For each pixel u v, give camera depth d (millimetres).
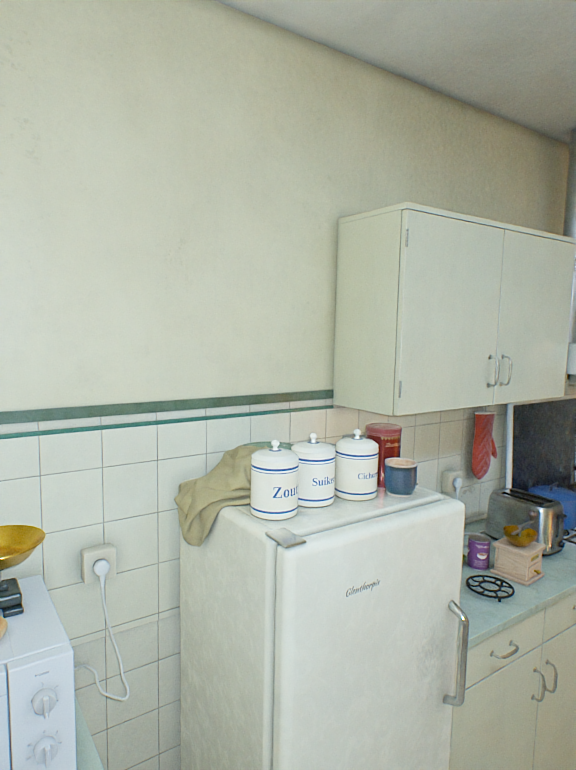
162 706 1533
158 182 1365
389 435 1377
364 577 1116
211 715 1320
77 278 1277
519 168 2239
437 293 1577
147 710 1507
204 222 1450
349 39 1576
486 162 2111
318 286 1696
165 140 1364
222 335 1518
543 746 1767
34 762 958
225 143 1461
